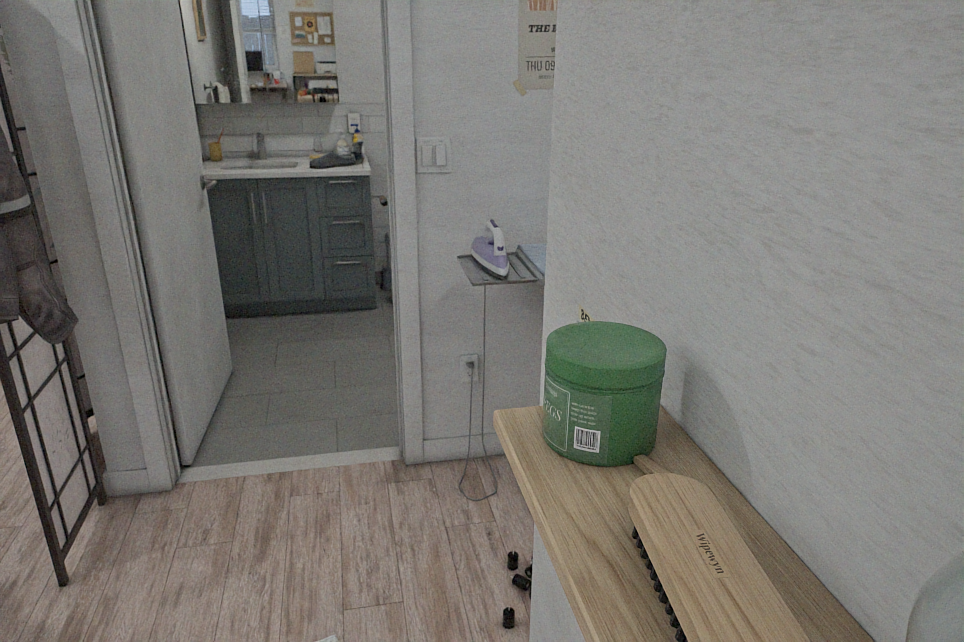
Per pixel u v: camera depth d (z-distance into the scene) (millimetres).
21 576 2239
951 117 329
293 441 2962
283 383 3447
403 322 2579
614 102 712
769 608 370
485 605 2132
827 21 405
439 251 2520
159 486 2634
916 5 344
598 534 481
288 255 4104
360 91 4314
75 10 2019
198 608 2116
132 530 2442
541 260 2359
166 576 2238
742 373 516
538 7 2273
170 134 2712
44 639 2010
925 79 342
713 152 534
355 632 2034
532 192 2506
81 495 2391
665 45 598
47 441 2158
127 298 2350
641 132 655
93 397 2473
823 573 443
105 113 2188
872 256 383
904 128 356
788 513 474
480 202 2482
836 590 432
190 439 2788
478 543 2388
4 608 2117
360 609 2114
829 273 417
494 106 2366
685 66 567
